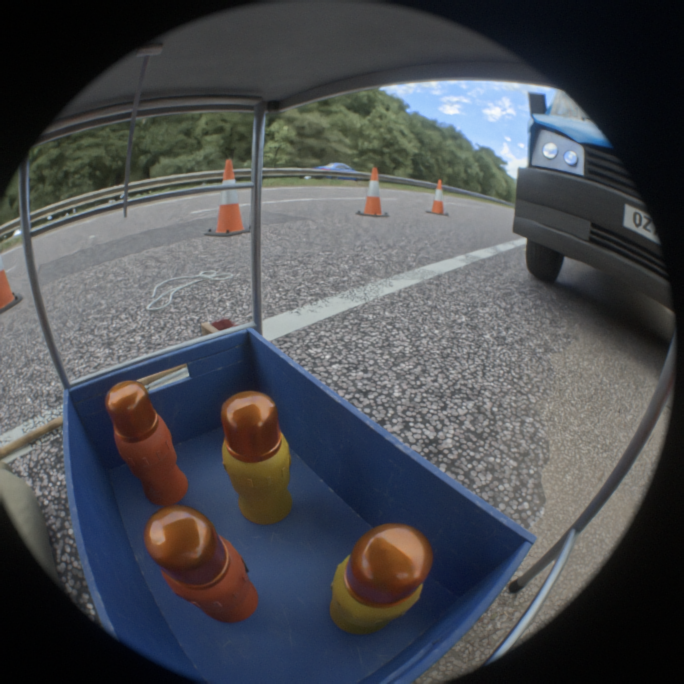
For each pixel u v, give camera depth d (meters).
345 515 0.497
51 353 0.418
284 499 0.483
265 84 0.392
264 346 0.584
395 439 0.381
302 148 25.535
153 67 0.225
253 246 0.610
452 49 0.199
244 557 0.415
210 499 0.509
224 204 2.743
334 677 0.237
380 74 0.323
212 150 19.714
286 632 0.304
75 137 12.834
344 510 0.506
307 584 0.380
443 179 45.307
